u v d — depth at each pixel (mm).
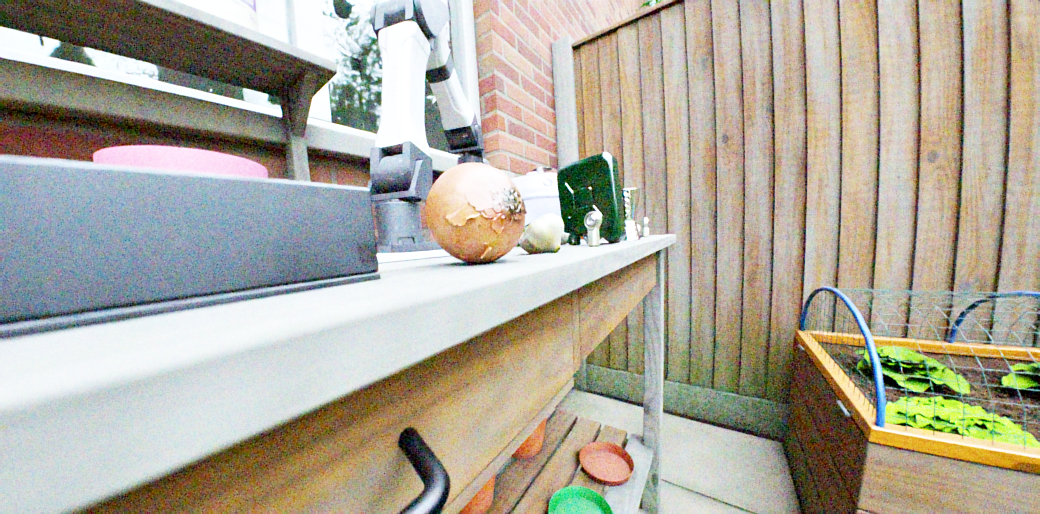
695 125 1108
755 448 1011
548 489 684
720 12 1011
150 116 365
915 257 795
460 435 161
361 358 77
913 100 763
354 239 140
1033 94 623
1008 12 627
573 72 1370
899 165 797
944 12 697
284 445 93
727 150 1058
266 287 113
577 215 415
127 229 82
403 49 403
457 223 176
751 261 1053
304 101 458
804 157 933
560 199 432
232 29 339
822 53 867
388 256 306
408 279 145
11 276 65
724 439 1075
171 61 373
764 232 1023
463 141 647
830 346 873
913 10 735
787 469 902
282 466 93
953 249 750
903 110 777
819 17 857
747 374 1098
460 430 161
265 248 111
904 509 440
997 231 693
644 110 1211
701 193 1127
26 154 302
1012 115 648
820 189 915
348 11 1655
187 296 94
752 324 1073
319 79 457
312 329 67
